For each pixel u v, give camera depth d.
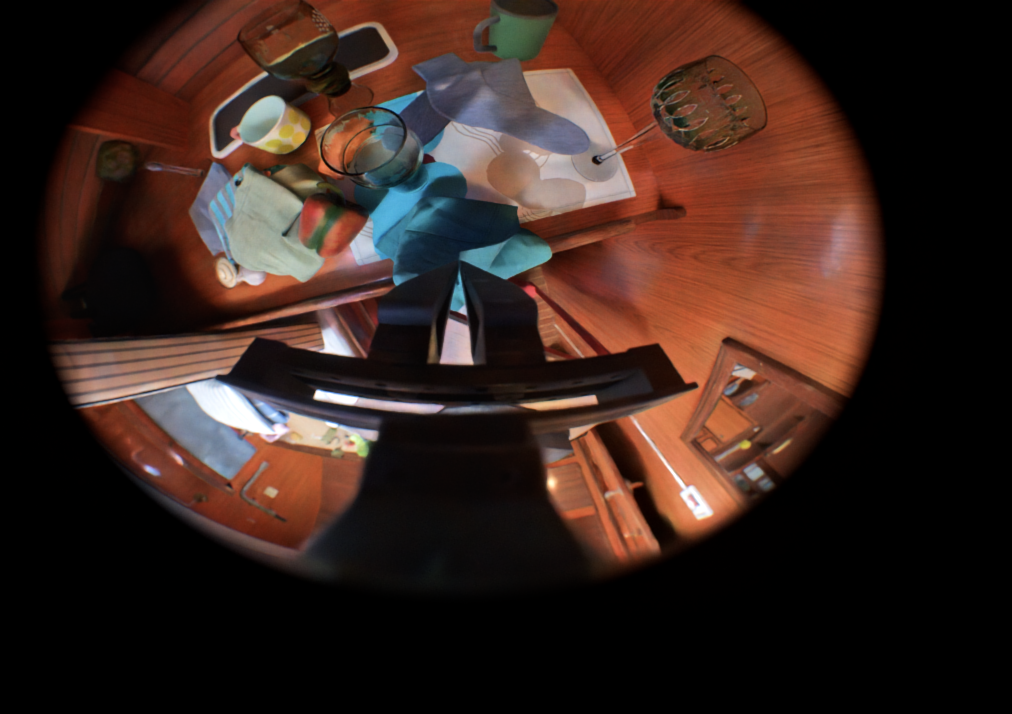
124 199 0.273
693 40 0.068
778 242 0.097
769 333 0.110
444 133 0.241
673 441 0.246
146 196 0.273
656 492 0.237
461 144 0.243
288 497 0.779
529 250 0.225
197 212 0.263
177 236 0.290
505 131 0.232
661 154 0.206
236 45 0.166
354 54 0.211
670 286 0.279
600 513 0.569
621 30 0.120
